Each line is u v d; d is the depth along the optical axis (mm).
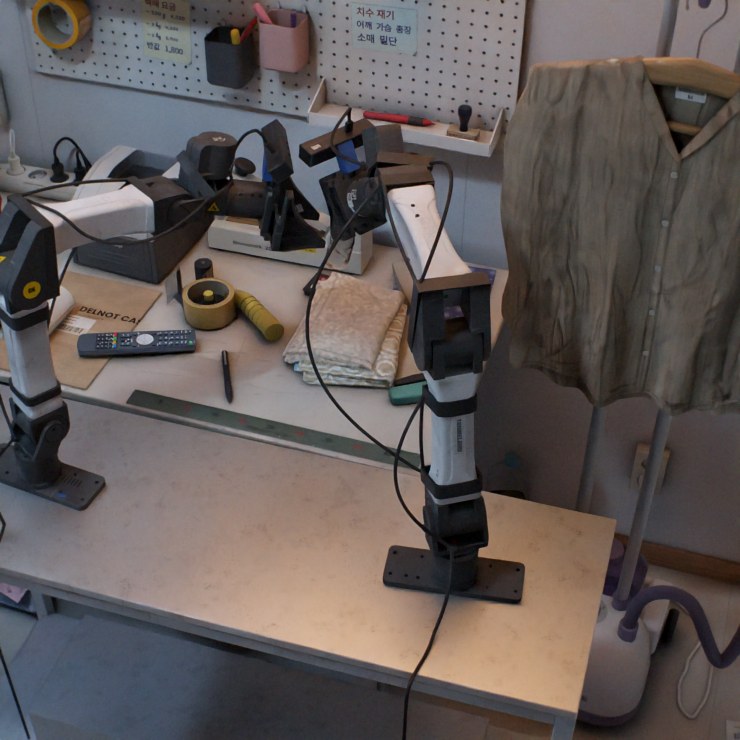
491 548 1777
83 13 2245
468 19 2046
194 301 2205
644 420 2499
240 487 1862
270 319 2141
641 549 2723
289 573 1733
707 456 2505
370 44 2134
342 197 1790
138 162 2411
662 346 1881
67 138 2460
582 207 1768
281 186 1863
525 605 1696
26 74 2441
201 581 1718
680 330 1839
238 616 1672
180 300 2248
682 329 1835
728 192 1659
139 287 2274
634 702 2360
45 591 1738
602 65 1618
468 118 2111
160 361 2115
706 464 2520
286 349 2122
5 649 2526
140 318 2201
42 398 1741
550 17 2018
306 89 2234
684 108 1629
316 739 2095
